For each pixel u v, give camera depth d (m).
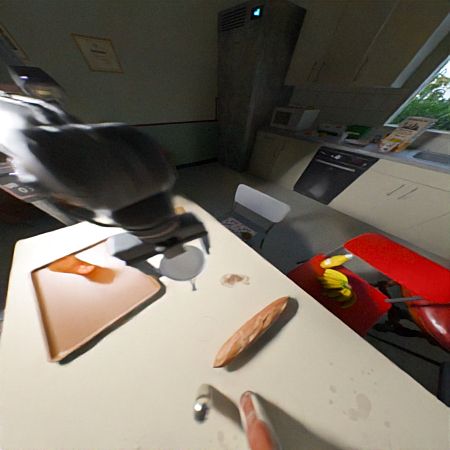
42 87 0.453
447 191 1.146
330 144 1.504
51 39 1.155
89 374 0.351
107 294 0.483
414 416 0.321
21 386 0.334
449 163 1.296
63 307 0.451
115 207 0.112
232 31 1.432
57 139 0.076
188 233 0.207
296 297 0.500
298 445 0.290
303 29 1.354
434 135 1.331
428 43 1.009
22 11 1.024
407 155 1.263
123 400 0.324
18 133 0.071
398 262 0.638
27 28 1.076
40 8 1.048
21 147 0.070
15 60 0.485
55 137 0.076
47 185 0.083
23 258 0.574
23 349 0.380
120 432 0.294
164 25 1.401
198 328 0.426
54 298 0.469
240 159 2.409
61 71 1.288
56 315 0.435
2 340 0.392
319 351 0.397
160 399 0.327
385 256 0.668
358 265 1.333
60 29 1.144
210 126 2.448
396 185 1.342
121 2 1.196
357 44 1.187
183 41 1.547
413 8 0.952
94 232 0.686
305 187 2.028
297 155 1.861
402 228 1.495
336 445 0.292
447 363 0.574
